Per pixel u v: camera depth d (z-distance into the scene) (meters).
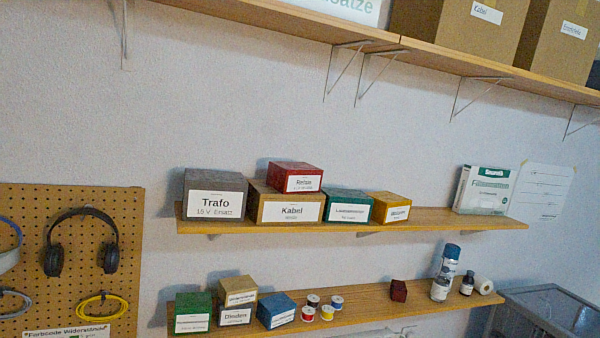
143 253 1.005
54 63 0.806
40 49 0.789
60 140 0.851
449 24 0.917
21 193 0.833
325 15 0.777
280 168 0.930
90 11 0.805
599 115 1.677
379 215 1.083
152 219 0.988
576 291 2.059
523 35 1.120
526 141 1.521
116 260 0.882
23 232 0.856
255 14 0.800
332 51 1.055
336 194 1.024
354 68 1.105
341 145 1.164
